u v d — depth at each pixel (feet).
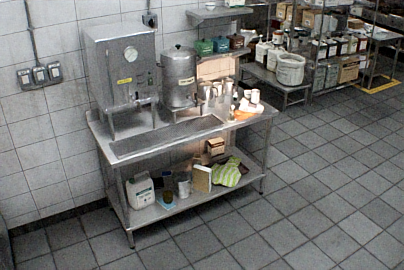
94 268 7.654
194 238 8.570
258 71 15.301
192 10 8.003
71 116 7.780
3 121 6.923
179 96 7.717
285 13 15.029
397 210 9.257
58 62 6.926
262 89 16.214
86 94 7.743
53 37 6.749
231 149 10.616
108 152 6.950
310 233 8.669
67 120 7.769
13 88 6.747
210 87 8.836
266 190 10.157
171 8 7.884
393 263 7.665
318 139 12.539
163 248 8.271
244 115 8.299
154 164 9.779
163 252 8.163
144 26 6.845
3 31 6.129
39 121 7.397
